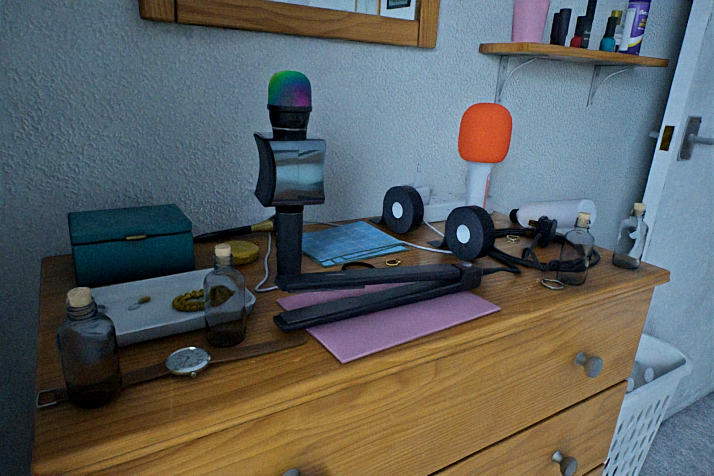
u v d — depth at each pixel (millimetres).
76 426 359
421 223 911
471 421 593
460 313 560
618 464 1088
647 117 1397
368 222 903
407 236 836
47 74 628
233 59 744
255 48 756
